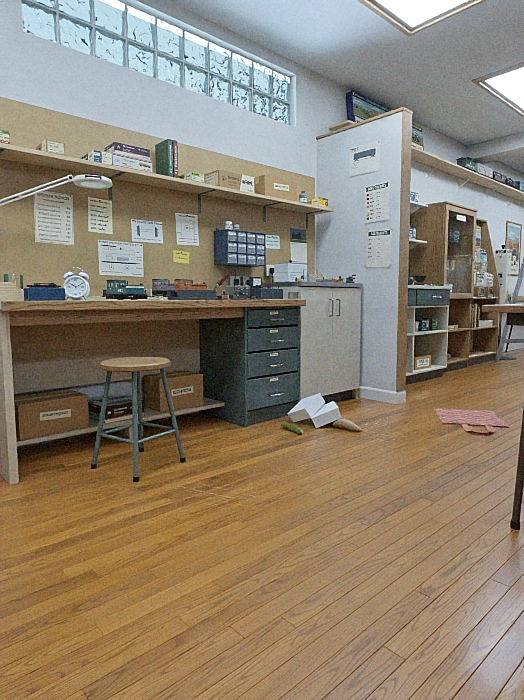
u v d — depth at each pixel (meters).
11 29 2.323
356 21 3.113
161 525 1.616
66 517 1.679
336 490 1.904
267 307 2.906
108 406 2.501
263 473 2.094
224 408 3.000
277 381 3.007
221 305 2.602
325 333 3.332
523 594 1.229
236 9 2.978
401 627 1.108
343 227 3.726
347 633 1.089
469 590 1.247
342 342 3.471
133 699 0.912
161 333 2.958
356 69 3.763
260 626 1.114
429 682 0.948
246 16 3.052
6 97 2.328
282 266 3.303
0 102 2.287
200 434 2.709
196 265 3.119
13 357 2.389
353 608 1.177
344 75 3.863
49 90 2.460
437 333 4.709
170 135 2.955
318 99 3.847
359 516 1.675
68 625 1.120
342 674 0.970
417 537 1.525
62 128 2.489
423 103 4.425
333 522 1.631
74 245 2.573
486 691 0.926
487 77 3.880
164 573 1.332
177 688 0.937
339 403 3.494
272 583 1.282
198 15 3.033
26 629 1.108
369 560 1.392
